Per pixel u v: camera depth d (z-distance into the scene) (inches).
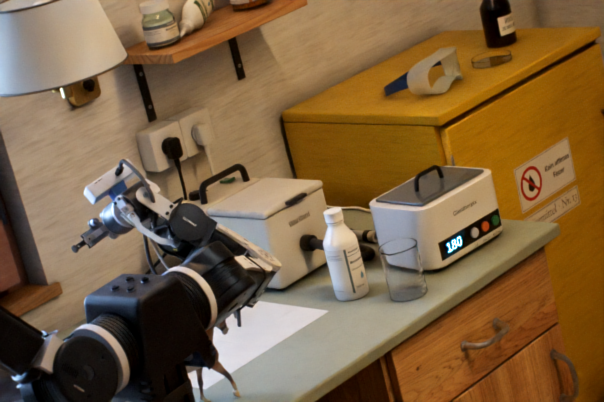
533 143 134.69
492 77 132.74
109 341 84.75
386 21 148.15
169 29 122.80
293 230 119.83
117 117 126.75
